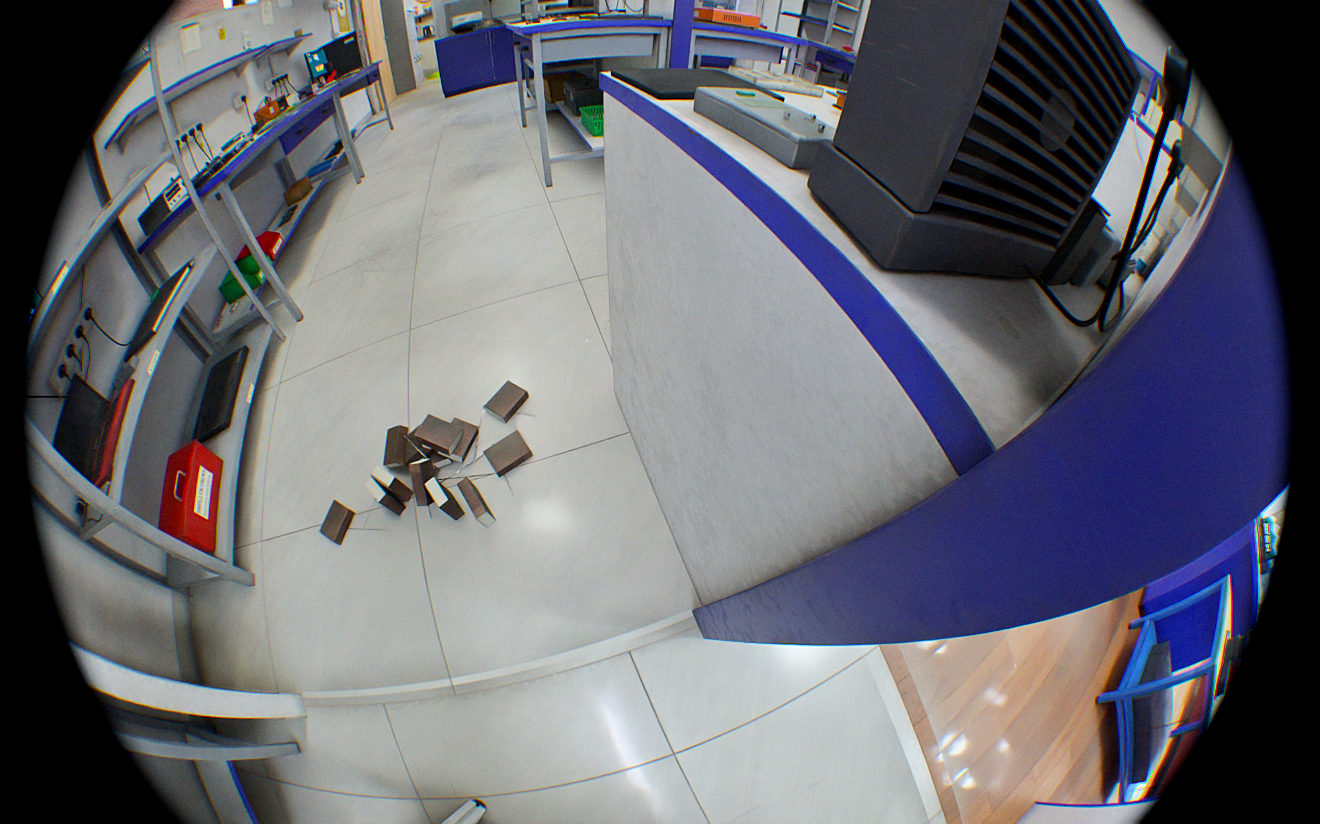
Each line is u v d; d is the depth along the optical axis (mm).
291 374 1007
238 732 343
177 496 458
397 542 775
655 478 829
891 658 690
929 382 147
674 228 359
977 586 111
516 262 1314
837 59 2087
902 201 141
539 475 900
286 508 766
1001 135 125
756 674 686
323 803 338
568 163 1796
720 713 639
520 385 1032
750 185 224
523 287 1242
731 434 381
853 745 581
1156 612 435
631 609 754
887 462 186
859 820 460
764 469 332
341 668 582
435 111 2686
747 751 590
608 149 471
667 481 724
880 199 151
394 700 574
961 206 133
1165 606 421
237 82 643
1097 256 181
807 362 233
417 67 3651
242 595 595
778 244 221
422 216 1514
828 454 237
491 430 954
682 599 771
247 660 497
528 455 909
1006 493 96
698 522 596
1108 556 55
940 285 174
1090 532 63
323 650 593
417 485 772
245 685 450
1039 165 139
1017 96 92
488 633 697
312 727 467
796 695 658
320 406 950
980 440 126
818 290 202
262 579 642
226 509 614
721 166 246
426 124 2435
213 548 538
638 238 471
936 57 83
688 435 517
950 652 682
